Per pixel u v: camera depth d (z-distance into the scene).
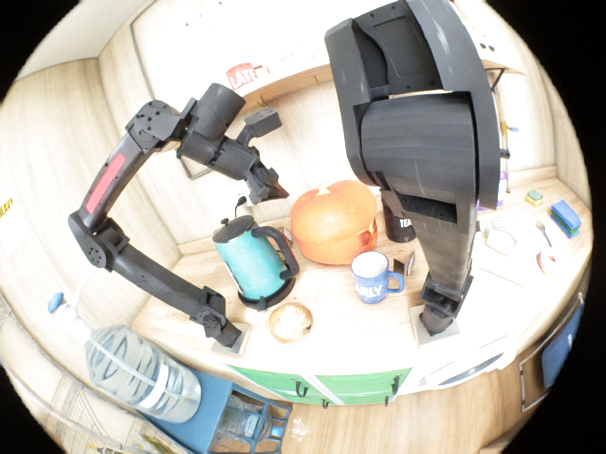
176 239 1.007
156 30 0.354
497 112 0.287
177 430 0.367
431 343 0.238
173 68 0.483
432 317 0.234
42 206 0.318
